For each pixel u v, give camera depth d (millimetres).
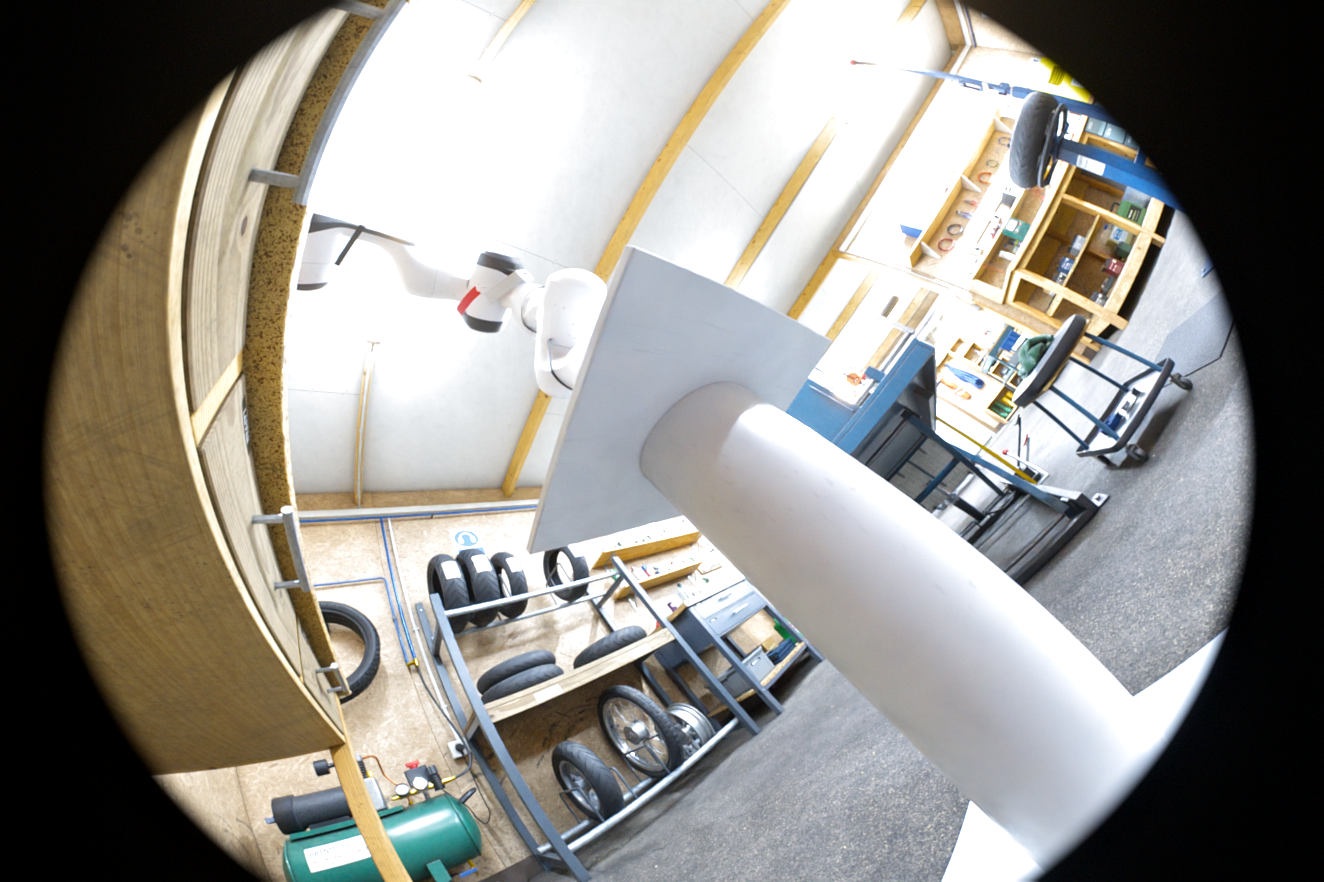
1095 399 1136
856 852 327
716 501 283
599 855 855
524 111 1207
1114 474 621
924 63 1688
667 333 260
